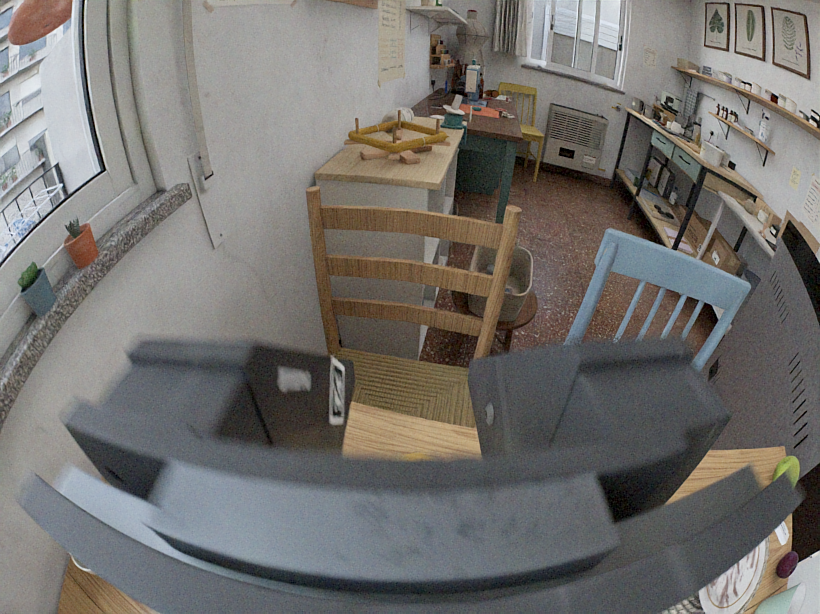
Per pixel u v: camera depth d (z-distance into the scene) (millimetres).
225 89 470
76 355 299
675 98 1836
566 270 1885
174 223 462
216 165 524
